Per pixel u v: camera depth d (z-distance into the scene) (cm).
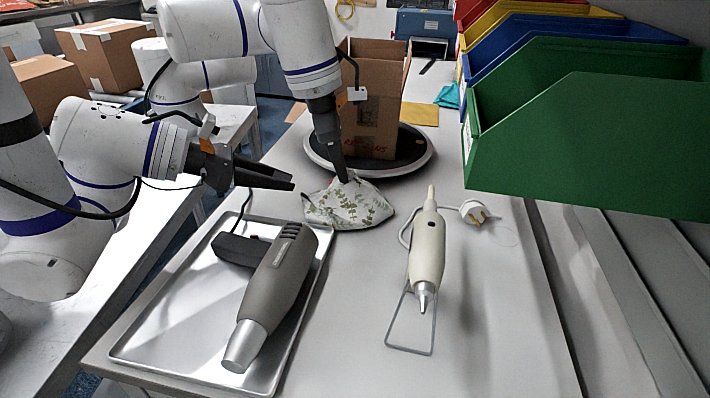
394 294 57.0
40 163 40.3
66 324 58.8
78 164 50.9
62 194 43.8
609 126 29.1
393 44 88.2
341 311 54.0
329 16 355.0
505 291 58.2
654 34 44.3
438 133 107.6
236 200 76.3
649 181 31.1
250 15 58.5
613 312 51.4
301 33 52.4
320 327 51.6
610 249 48.1
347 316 53.3
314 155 86.1
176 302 54.0
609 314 52.3
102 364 46.1
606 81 27.2
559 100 28.8
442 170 89.6
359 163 83.6
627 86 27.1
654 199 32.0
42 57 128.6
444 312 54.5
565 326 64.7
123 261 70.6
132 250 73.2
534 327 52.8
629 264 42.9
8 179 38.4
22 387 50.4
